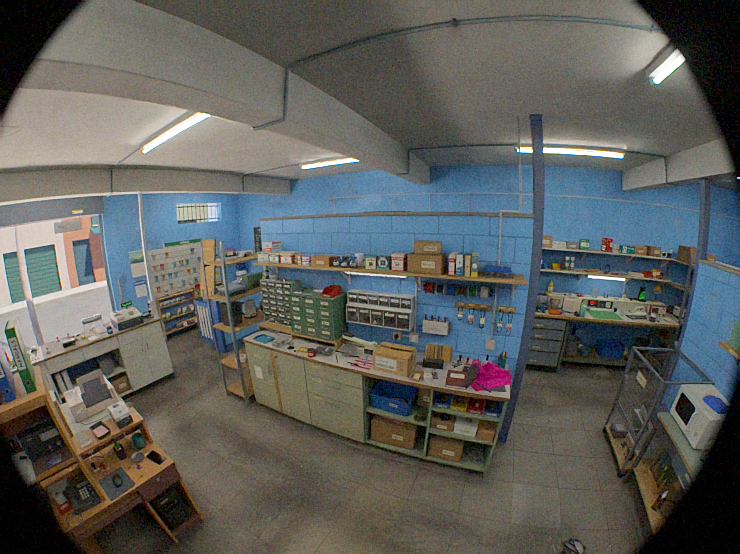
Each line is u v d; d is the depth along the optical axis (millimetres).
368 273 2243
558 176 3255
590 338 3435
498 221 1913
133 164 2403
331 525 1545
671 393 1538
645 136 1440
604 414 2234
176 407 2746
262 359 2664
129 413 1293
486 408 1879
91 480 844
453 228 2077
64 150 1416
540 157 1677
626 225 2913
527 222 1817
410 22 814
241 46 894
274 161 3381
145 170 2734
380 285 2459
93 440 1070
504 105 1551
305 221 2673
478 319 2128
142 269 4152
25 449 621
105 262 3564
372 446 2352
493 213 1906
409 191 4297
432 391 1925
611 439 1767
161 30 583
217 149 2489
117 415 1228
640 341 2904
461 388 1816
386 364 2085
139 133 1618
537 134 1646
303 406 2548
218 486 1793
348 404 2282
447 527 1468
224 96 889
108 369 2558
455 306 2173
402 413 2133
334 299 2424
